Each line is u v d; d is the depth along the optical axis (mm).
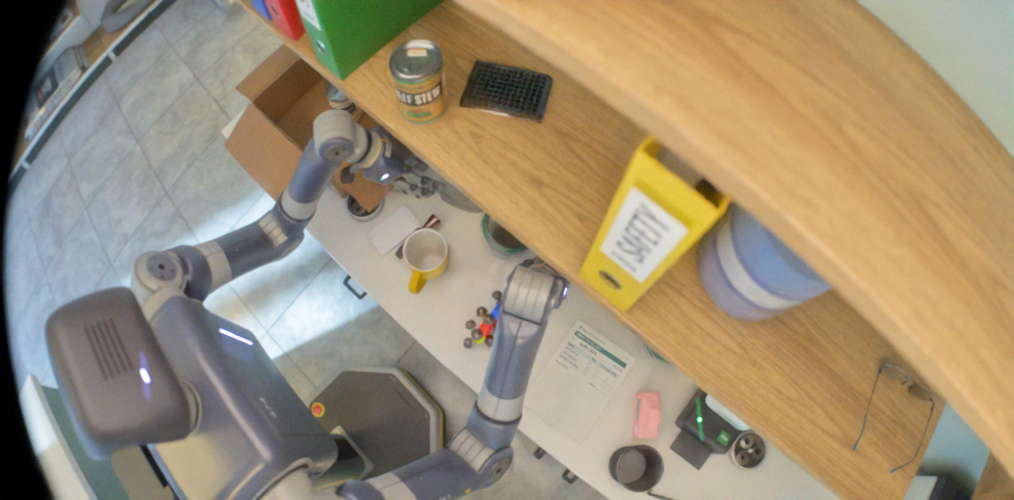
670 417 1038
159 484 465
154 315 509
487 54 771
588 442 1001
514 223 687
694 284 694
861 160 331
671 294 685
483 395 767
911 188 332
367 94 722
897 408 676
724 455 1025
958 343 297
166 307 512
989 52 329
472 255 1091
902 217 322
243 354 619
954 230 328
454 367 1013
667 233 440
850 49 372
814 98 343
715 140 315
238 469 470
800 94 341
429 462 716
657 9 348
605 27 334
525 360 732
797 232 309
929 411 682
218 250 713
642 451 997
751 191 312
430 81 632
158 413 322
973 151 364
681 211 399
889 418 669
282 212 830
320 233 1058
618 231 500
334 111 708
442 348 1021
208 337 534
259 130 984
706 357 664
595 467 986
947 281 312
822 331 698
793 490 1015
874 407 672
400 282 1051
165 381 342
